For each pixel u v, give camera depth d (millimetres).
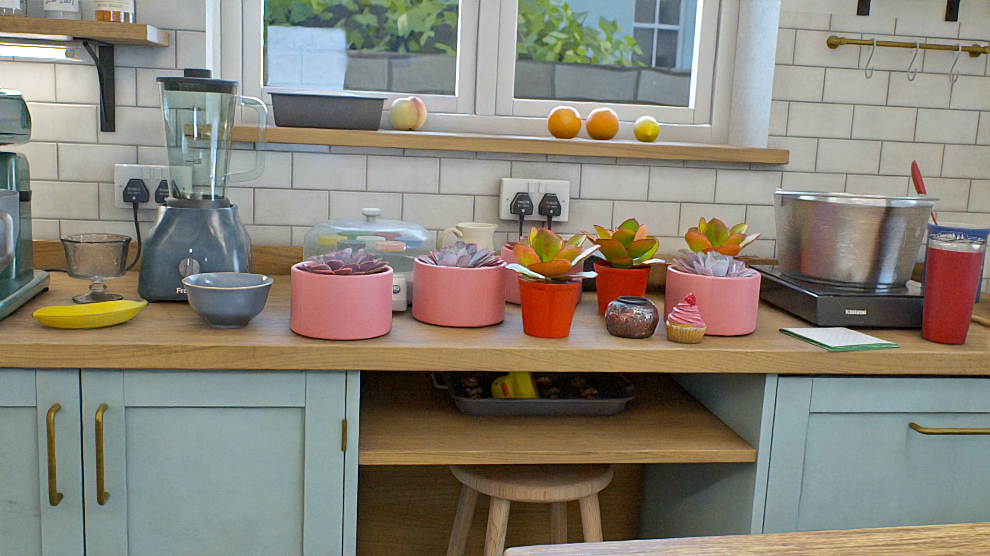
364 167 2041
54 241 1961
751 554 1143
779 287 1889
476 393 1832
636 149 2082
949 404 1660
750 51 2258
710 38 2339
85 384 1446
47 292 1750
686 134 2360
